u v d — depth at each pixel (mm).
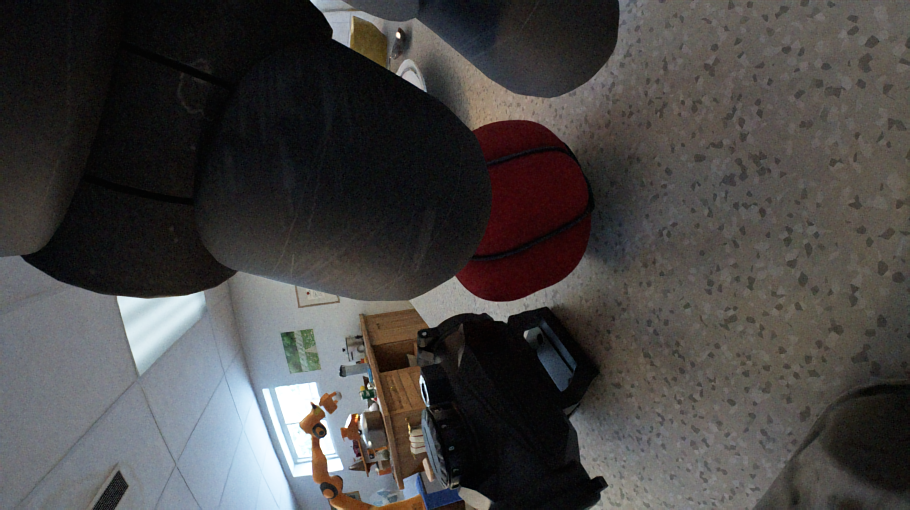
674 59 84
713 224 82
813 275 55
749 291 72
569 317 157
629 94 105
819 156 50
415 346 2821
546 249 104
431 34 305
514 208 99
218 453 1918
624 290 121
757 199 68
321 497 3600
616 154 117
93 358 927
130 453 988
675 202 95
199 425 1773
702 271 88
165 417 1393
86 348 895
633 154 109
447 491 1844
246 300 3064
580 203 104
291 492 3385
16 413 477
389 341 2865
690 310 92
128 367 1174
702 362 88
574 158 120
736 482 70
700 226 87
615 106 113
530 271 107
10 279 551
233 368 2712
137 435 1088
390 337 2958
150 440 1180
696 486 85
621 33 101
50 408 620
